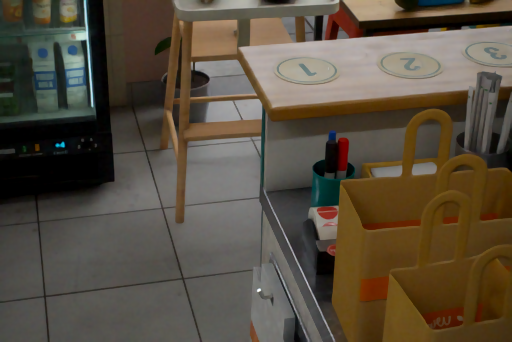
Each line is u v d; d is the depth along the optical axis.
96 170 3.359
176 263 3.042
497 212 1.397
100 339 2.730
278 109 1.554
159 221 3.241
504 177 1.368
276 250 1.631
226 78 4.205
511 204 1.354
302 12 2.777
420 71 1.679
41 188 3.312
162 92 3.776
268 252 1.692
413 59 1.722
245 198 3.376
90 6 3.039
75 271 2.997
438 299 1.195
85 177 3.345
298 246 1.542
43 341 2.720
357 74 1.667
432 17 2.894
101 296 2.895
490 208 1.393
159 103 3.985
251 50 1.745
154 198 3.363
